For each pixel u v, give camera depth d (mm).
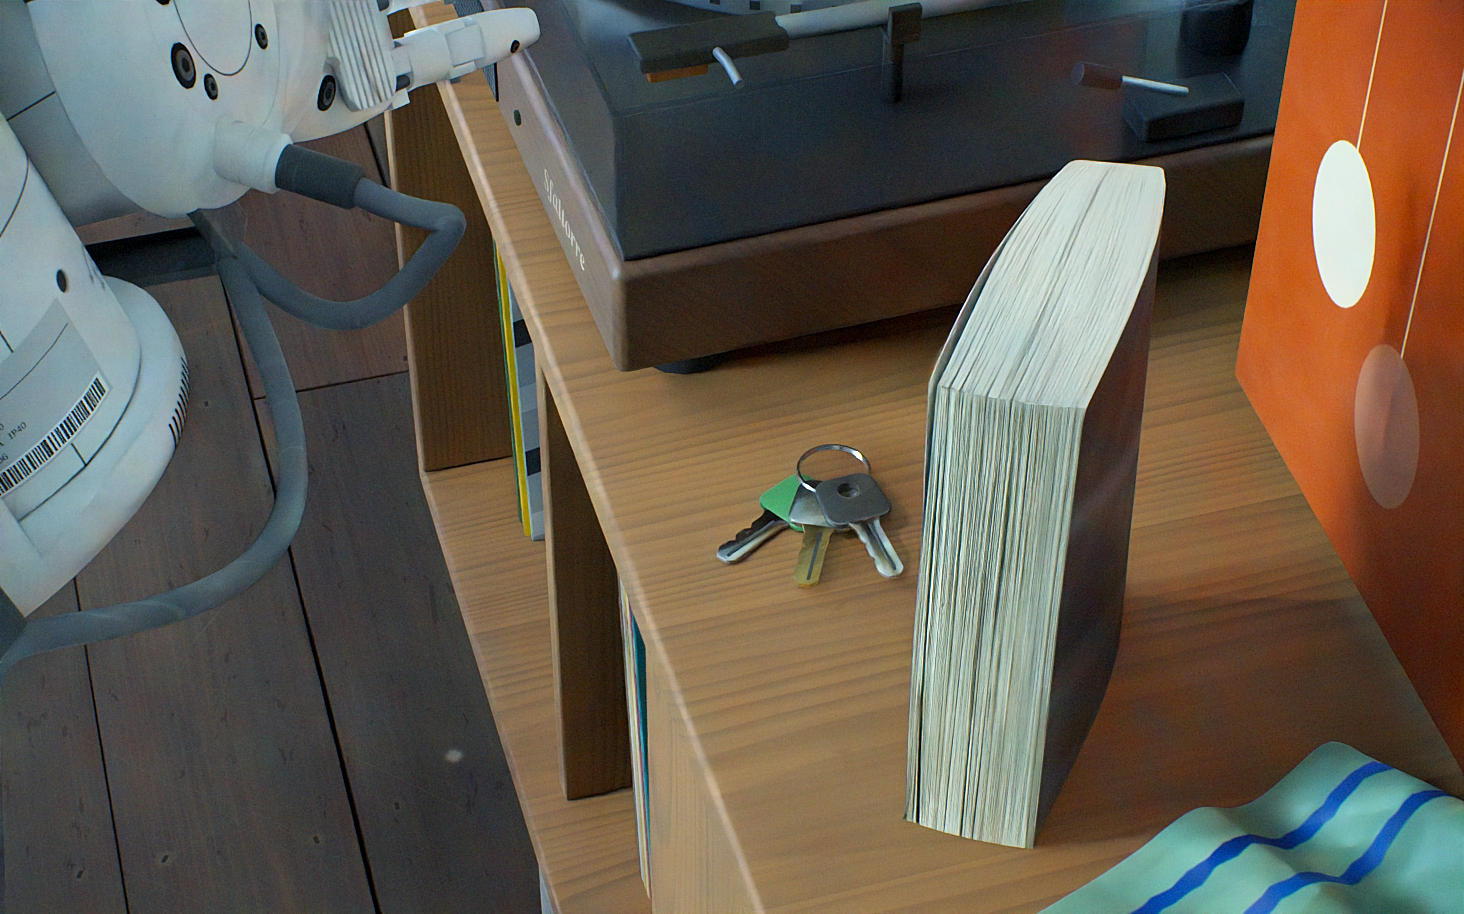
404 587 1780
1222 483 940
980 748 795
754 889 809
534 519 1487
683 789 907
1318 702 864
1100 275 744
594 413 967
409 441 1885
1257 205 992
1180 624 890
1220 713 860
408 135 1384
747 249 931
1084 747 850
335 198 485
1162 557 913
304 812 1638
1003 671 772
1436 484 818
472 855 1613
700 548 916
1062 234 757
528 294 1017
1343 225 856
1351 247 853
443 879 1600
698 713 860
